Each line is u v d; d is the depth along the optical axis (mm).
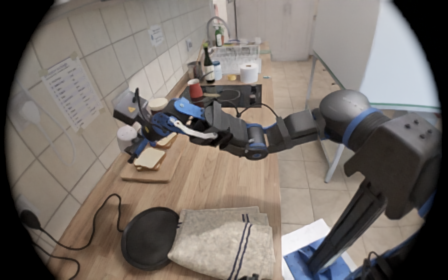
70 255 481
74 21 496
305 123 422
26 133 394
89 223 563
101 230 543
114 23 665
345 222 466
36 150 423
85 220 560
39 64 411
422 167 235
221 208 572
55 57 456
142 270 451
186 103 381
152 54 944
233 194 606
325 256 599
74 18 494
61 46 469
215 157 742
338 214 1390
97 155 634
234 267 417
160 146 773
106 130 673
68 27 480
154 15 928
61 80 484
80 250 494
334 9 1297
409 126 267
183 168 714
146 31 875
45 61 427
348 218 451
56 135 481
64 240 477
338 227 513
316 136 428
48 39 423
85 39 549
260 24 3643
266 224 507
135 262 453
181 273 441
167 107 372
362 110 360
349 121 364
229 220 510
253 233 475
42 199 435
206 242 467
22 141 384
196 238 474
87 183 591
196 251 449
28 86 389
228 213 553
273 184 620
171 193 632
